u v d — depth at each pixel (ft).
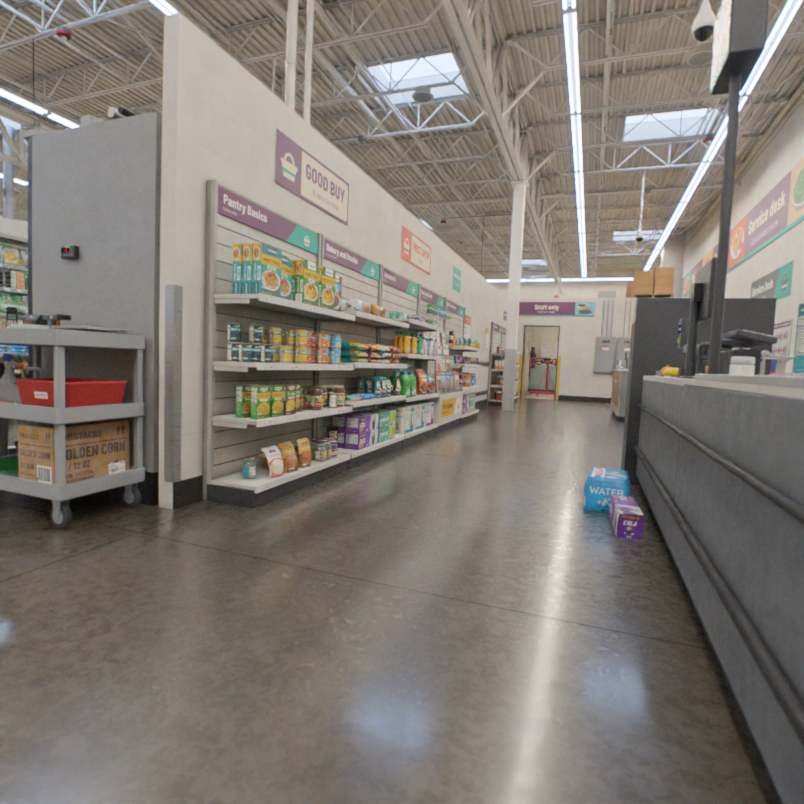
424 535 8.238
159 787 3.189
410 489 11.220
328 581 6.364
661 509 8.039
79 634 4.891
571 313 45.860
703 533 5.233
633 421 12.509
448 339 25.218
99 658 4.523
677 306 12.022
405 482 11.861
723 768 3.529
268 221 10.819
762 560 3.508
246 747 3.568
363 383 14.984
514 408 34.895
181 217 8.748
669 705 4.207
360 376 15.043
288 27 13.326
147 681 4.240
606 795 3.275
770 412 3.567
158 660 4.544
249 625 5.226
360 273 15.303
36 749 3.434
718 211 42.657
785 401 3.307
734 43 5.792
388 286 17.446
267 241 10.883
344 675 4.460
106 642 4.782
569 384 46.318
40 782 3.168
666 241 51.797
